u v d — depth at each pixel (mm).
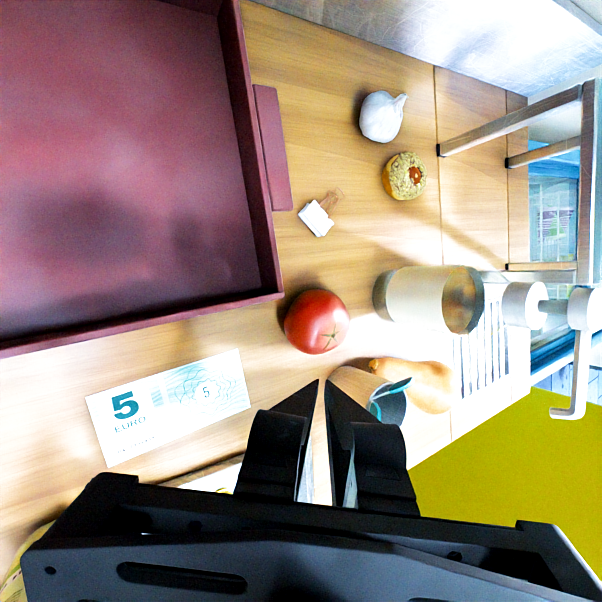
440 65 400
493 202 487
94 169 217
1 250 195
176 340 257
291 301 311
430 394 353
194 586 74
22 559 73
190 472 270
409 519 90
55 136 205
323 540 69
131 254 232
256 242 276
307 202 313
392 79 362
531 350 800
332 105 321
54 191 207
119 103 222
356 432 112
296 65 297
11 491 209
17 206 198
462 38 351
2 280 196
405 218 388
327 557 69
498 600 70
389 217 374
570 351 836
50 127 204
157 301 244
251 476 98
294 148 302
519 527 92
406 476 104
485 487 885
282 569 70
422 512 915
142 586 74
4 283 197
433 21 319
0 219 194
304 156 308
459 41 356
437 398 352
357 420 132
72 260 214
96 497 87
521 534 89
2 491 207
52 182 206
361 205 350
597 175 280
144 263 237
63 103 206
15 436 208
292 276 310
